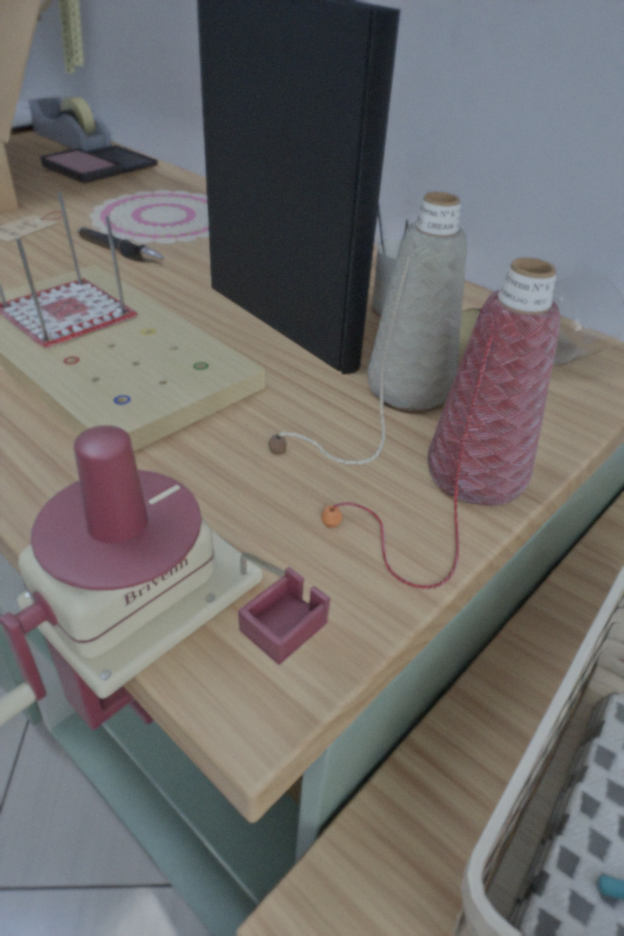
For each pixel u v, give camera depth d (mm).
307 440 538
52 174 1022
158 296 730
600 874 406
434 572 446
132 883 1088
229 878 1005
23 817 1156
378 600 426
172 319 651
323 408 584
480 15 662
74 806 1175
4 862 1102
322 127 523
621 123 620
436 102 735
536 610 603
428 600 428
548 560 627
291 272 626
